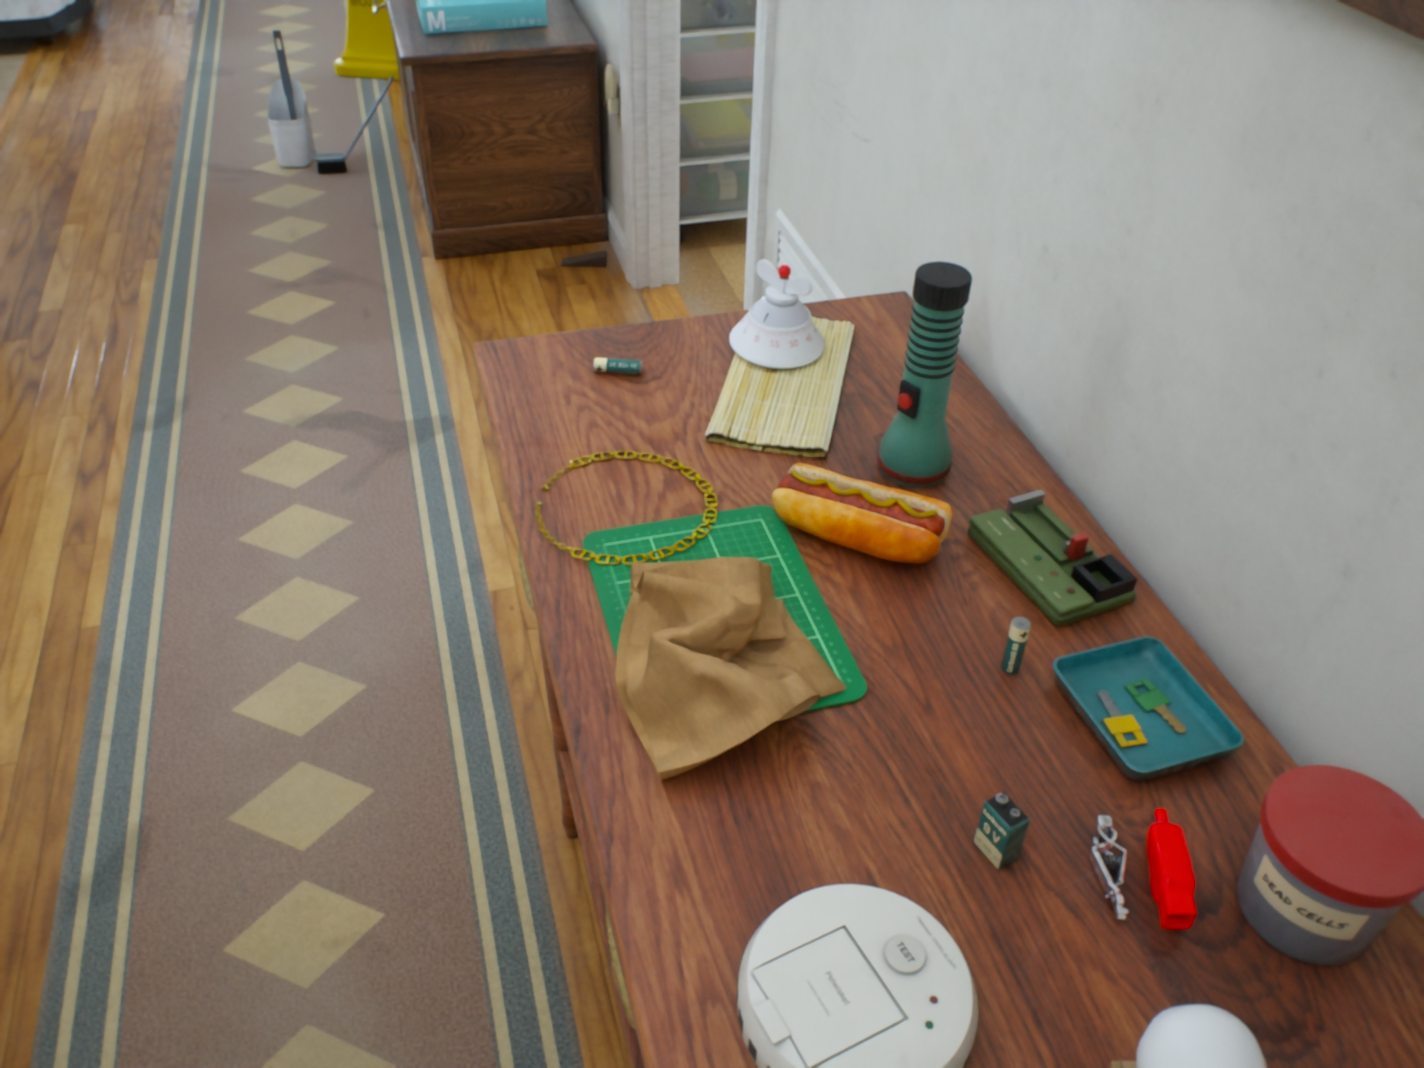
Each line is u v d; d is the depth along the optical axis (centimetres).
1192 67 87.4
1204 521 94.4
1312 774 73.9
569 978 158.4
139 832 174.5
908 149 136.2
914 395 104.5
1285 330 82.4
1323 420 80.3
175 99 397.7
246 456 245.4
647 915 75.3
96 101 395.1
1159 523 100.4
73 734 188.8
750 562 92.9
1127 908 76.2
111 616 208.9
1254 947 74.3
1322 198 77.3
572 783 158.1
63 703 193.7
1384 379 74.7
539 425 116.3
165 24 457.0
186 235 321.2
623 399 120.1
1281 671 88.4
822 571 100.6
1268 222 82.4
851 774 84.1
